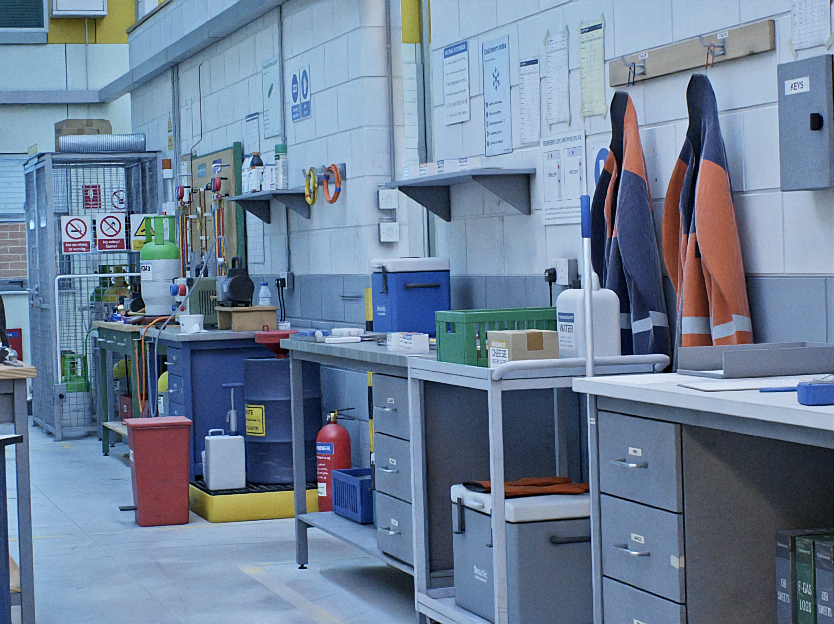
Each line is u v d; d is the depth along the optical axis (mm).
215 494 9517
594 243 6266
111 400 13651
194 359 10177
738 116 5585
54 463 12668
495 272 7613
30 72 16802
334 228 9929
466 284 7954
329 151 9952
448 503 6483
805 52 5199
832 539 4355
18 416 6384
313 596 7365
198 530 9281
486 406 6514
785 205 5336
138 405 11747
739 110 5586
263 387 9783
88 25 16931
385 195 9332
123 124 17025
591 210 6242
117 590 7641
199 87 13020
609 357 5502
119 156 14347
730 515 4523
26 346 16826
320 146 10121
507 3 7373
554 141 6947
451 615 5918
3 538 5793
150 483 9456
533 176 7176
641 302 6036
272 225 11237
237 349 10238
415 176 8027
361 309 9486
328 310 10090
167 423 9448
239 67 11925
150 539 9029
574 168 6776
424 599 6177
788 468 4561
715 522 4513
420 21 17717
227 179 12001
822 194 5139
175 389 10385
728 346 5041
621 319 6109
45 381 14906
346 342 7446
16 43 16735
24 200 16846
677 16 5950
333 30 9791
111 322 12568
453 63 7990
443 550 6480
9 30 16745
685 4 5893
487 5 7588
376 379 6823
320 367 10292
